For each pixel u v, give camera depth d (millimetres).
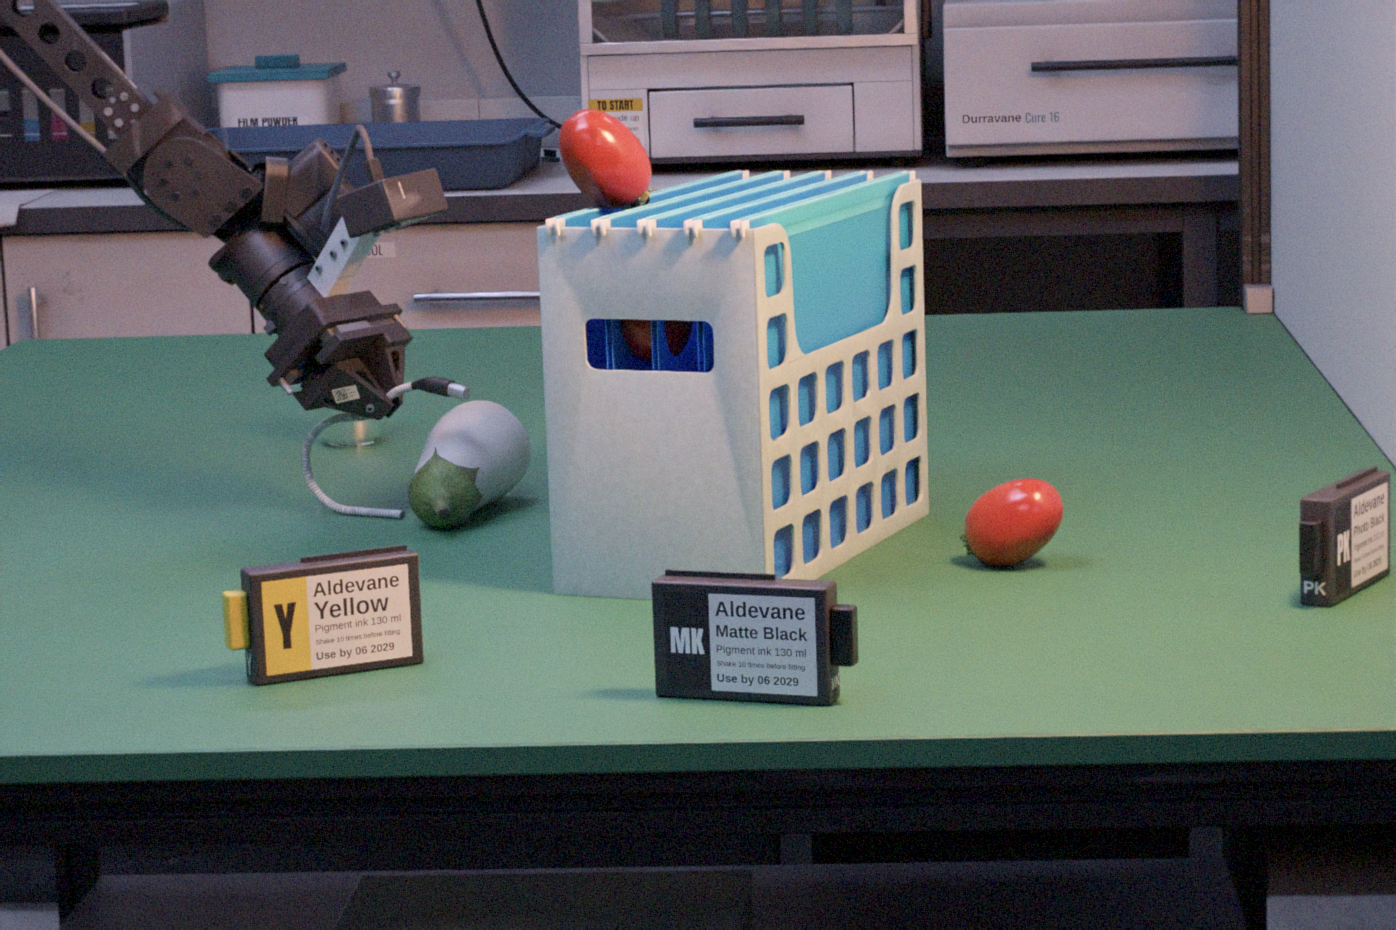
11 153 4202
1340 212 2783
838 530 2237
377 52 4620
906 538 2298
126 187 4217
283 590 1940
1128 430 2692
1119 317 3342
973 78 4022
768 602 1850
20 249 4039
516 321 4005
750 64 4082
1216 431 2673
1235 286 4580
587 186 2151
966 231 3955
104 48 4168
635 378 2110
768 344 2109
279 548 2342
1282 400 2810
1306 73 3004
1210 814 1789
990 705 1840
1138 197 3895
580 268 2112
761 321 2074
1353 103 2682
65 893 3529
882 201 2291
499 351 3263
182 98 4424
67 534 2421
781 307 2104
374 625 1967
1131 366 3024
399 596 1971
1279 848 4280
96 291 4041
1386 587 2094
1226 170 3919
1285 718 1790
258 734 1835
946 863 3496
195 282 4028
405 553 1972
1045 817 1795
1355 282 2697
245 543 2364
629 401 2115
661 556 2125
